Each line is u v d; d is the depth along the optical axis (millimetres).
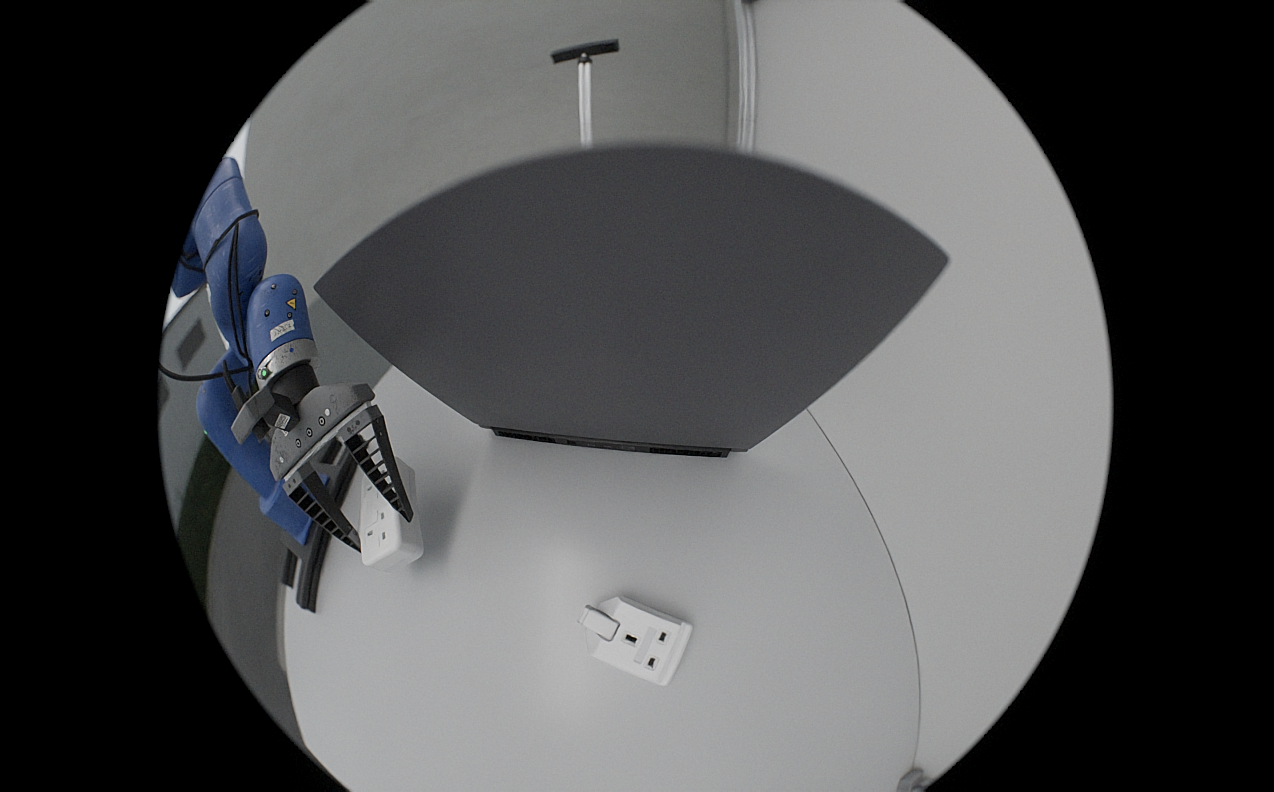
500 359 134
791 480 252
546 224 61
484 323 104
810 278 65
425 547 184
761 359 111
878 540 176
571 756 57
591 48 120
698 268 72
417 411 338
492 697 90
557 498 244
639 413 188
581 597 173
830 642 115
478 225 58
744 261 66
